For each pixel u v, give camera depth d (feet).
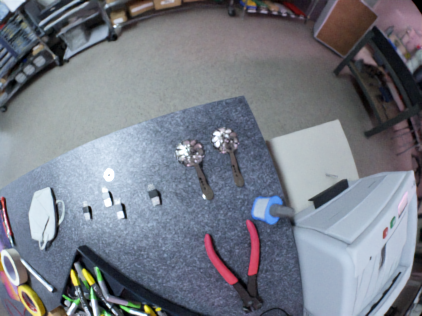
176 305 0.734
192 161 0.894
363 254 0.380
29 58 3.314
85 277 0.700
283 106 4.169
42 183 0.895
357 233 0.478
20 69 3.587
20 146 4.049
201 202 0.875
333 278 0.467
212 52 4.584
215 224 0.850
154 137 0.950
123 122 4.091
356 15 2.334
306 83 4.384
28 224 0.824
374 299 0.389
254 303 0.687
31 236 0.804
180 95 4.228
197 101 4.184
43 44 3.224
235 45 4.677
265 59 4.553
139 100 4.219
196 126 0.961
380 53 1.940
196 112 0.980
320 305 0.529
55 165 0.922
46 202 0.834
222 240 0.831
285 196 1.279
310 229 0.762
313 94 4.295
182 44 4.683
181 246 0.826
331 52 4.918
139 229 0.845
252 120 0.968
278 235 0.828
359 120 4.150
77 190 0.888
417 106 1.270
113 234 0.836
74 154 0.936
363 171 3.749
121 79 4.404
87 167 0.917
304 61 4.624
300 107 4.175
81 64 4.685
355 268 0.372
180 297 0.757
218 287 0.771
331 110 4.188
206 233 0.841
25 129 4.193
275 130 4.015
